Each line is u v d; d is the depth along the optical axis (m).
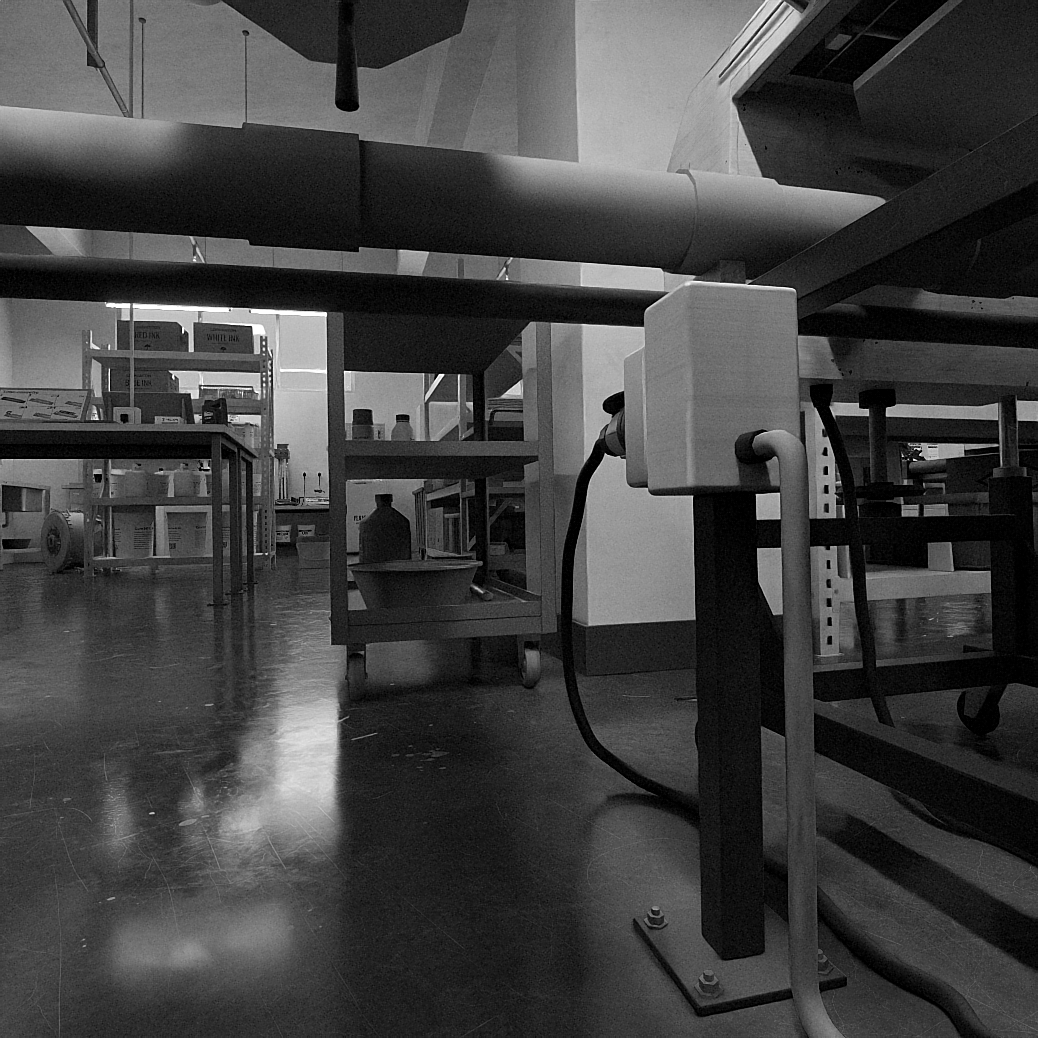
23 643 2.360
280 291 0.726
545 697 1.524
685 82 1.822
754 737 0.599
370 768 1.101
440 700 1.515
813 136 0.946
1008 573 1.127
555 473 1.977
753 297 0.584
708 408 0.572
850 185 0.964
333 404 1.477
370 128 6.759
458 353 2.051
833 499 1.912
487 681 1.687
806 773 0.509
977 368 1.034
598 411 1.749
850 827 0.856
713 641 0.599
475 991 0.570
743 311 0.581
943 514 2.098
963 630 2.261
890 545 2.415
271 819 0.915
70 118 0.593
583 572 1.759
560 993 0.566
